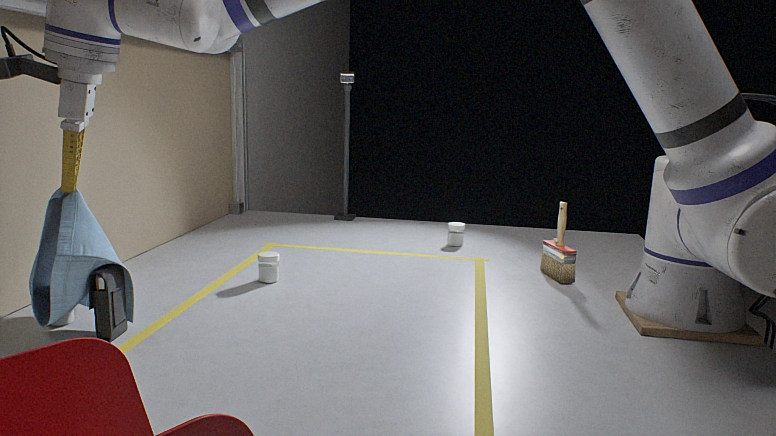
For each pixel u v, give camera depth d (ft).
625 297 3.784
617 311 3.687
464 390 2.631
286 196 8.570
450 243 5.179
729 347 3.188
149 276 4.094
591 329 3.382
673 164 2.760
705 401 2.598
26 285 3.461
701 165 2.606
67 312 2.907
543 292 4.009
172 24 2.644
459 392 2.612
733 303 3.269
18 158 3.341
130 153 4.419
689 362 2.987
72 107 2.835
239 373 2.726
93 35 2.724
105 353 0.759
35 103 3.443
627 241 5.563
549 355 3.020
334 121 11.189
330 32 10.489
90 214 3.041
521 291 4.016
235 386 2.604
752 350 3.158
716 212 2.629
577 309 3.701
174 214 5.127
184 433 0.546
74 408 0.738
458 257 4.820
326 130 10.631
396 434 2.272
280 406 2.450
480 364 2.892
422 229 5.805
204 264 4.416
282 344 3.054
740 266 2.578
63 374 0.721
